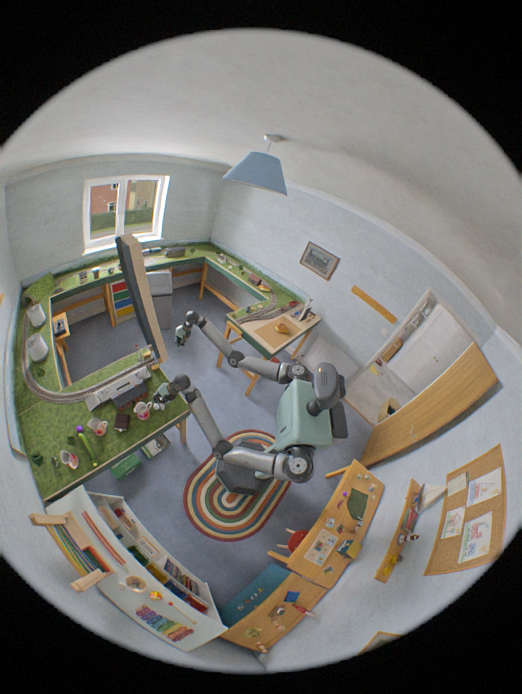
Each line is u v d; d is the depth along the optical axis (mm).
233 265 2881
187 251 2847
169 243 2704
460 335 2440
